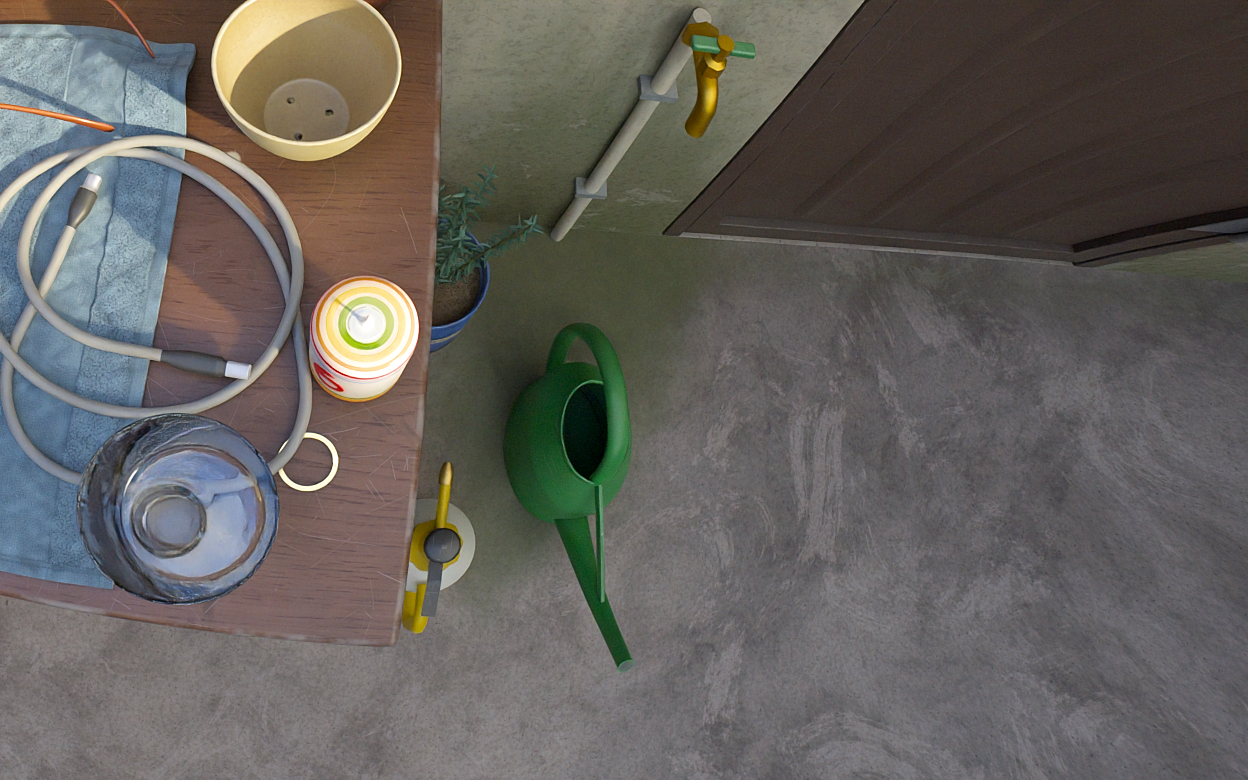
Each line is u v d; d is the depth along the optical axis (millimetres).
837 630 1015
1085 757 939
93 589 445
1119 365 1123
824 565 1056
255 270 512
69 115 528
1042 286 1184
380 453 464
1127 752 941
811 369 1185
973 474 1078
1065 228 1103
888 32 733
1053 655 980
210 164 540
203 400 477
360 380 415
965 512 1058
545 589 1110
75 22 590
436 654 1089
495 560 1137
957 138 914
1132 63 720
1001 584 1016
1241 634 985
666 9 788
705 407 1187
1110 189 968
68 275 515
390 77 492
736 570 1076
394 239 512
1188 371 1114
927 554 1041
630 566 1106
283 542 448
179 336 500
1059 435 1088
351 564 440
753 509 1111
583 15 825
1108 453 1074
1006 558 1028
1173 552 1021
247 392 484
